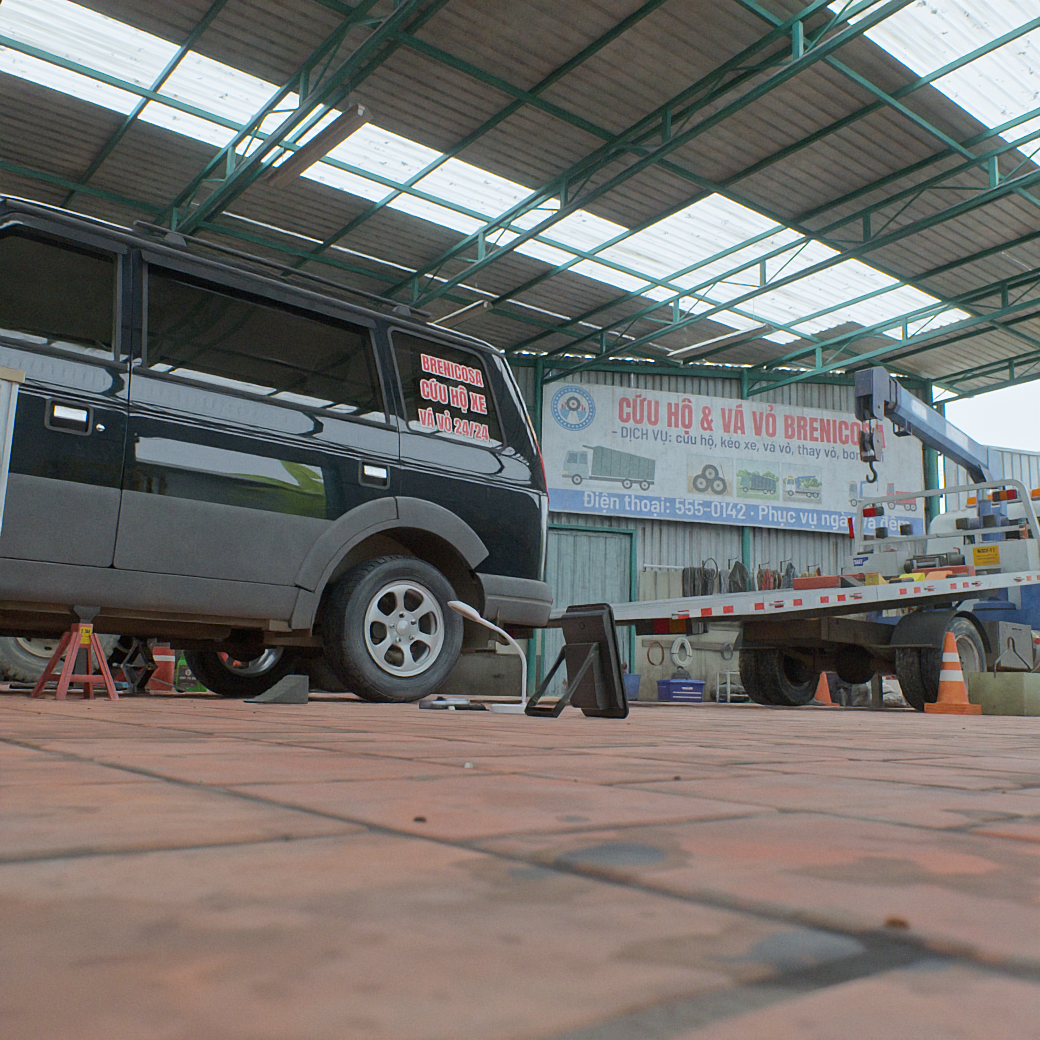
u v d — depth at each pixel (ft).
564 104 24.965
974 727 10.182
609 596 41.511
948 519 36.405
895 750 4.836
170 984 0.761
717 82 23.093
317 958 0.844
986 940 0.973
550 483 40.746
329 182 28.312
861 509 33.655
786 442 43.747
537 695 9.262
